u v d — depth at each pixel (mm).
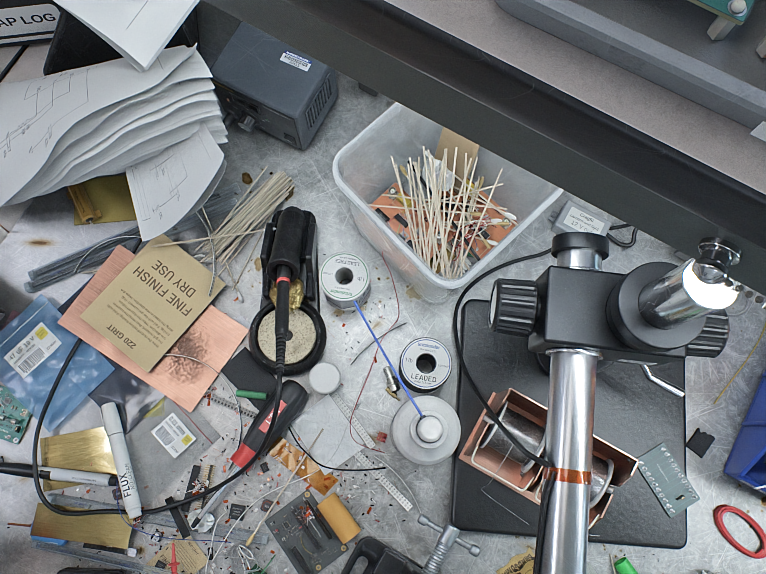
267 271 736
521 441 695
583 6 224
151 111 678
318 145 854
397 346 798
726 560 748
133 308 787
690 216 266
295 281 761
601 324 533
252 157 850
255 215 815
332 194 840
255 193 826
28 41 871
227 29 890
